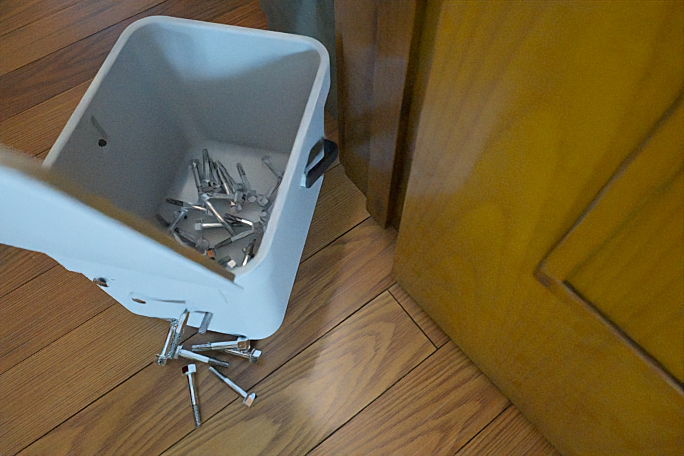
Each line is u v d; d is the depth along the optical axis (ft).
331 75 1.934
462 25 0.778
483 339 1.441
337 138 2.099
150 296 1.458
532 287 1.065
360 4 1.242
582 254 0.846
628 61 0.597
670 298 0.767
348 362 1.655
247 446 1.539
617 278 0.836
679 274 0.726
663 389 0.886
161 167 1.862
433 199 1.185
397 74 1.210
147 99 1.696
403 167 1.541
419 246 1.414
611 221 0.748
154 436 1.557
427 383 1.618
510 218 0.980
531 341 1.213
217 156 2.056
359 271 1.809
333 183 1.992
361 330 1.706
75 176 1.409
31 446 1.549
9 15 2.503
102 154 1.510
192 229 1.896
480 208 1.045
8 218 0.637
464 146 0.961
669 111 0.583
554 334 1.107
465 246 1.196
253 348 1.682
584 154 0.735
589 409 1.182
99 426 1.574
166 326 1.724
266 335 1.645
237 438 1.550
